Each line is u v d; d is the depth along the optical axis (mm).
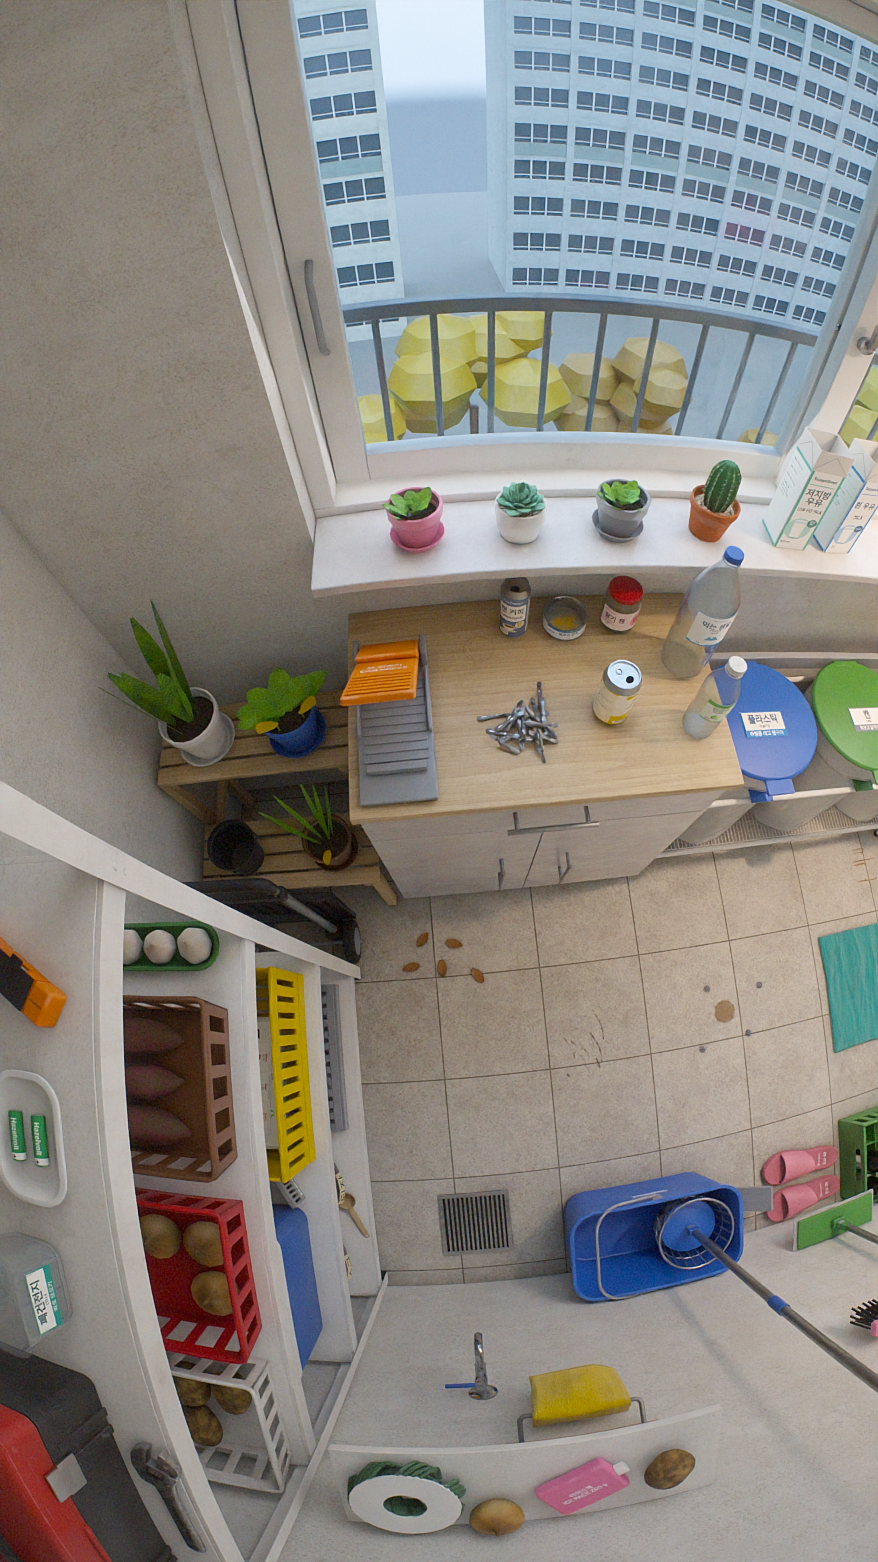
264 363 616
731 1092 1499
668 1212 1253
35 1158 367
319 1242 984
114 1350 314
